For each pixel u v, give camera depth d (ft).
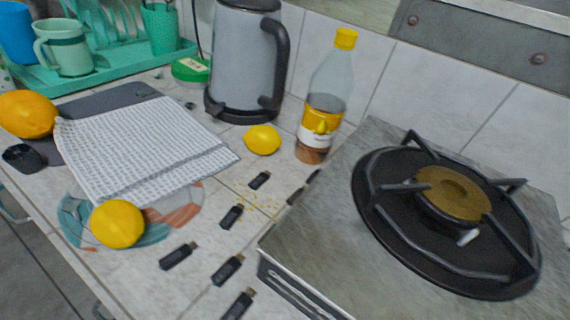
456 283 0.849
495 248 0.985
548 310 0.841
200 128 1.651
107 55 2.178
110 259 1.030
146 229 1.133
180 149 1.480
